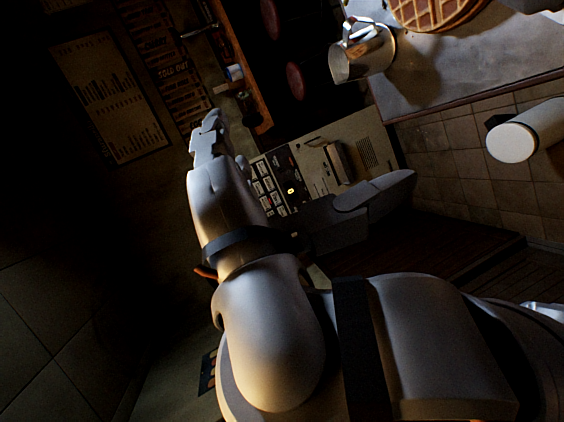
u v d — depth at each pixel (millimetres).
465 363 74
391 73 521
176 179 1976
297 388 80
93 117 1784
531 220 1328
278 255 117
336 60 526
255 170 1729
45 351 1117
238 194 138
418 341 78
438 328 80
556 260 1248
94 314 1465
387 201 149
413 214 2131
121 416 1326
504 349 89
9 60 1657
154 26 1791
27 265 1222
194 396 1311
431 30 364
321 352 86
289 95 2100
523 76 324
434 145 1687
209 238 128
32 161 1576
